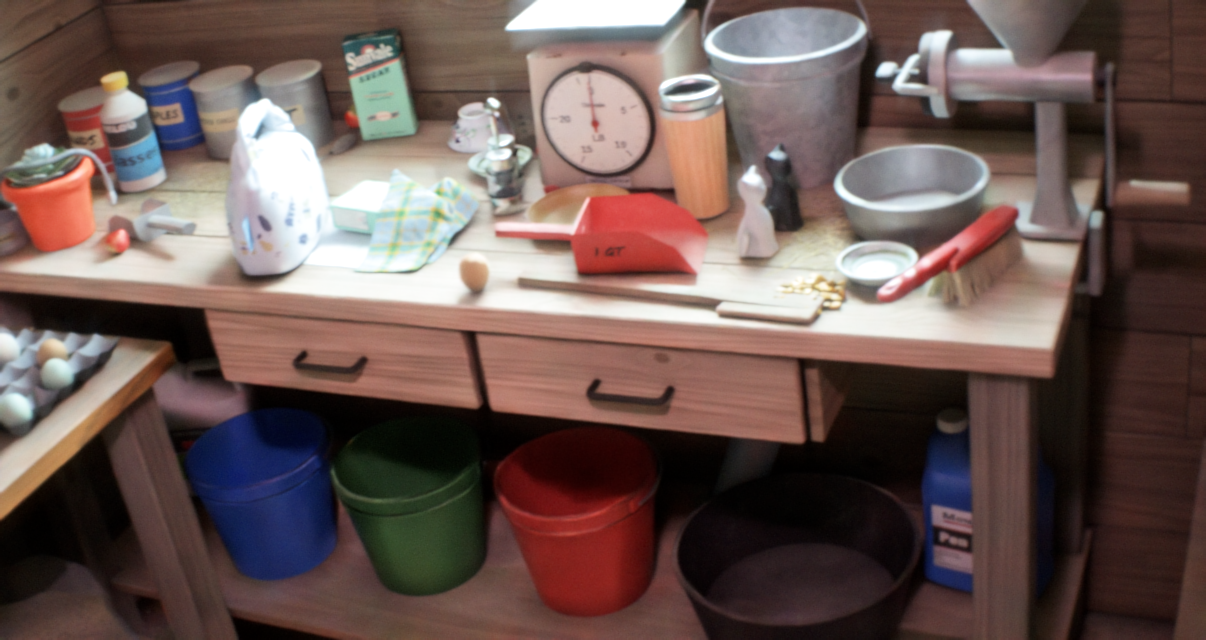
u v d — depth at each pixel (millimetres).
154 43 2812
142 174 2565
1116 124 2071
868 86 2220
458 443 2646
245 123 2115
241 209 2101
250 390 2913
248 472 2813
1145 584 2407
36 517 2765
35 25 2681
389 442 2677
